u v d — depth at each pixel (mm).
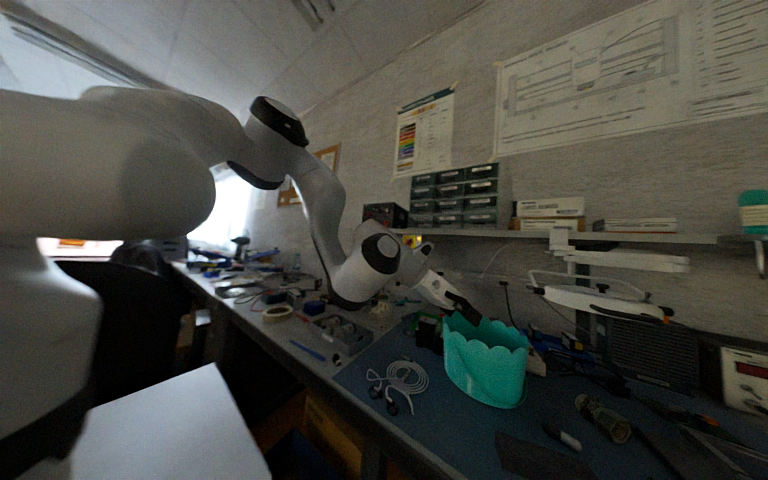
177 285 1642
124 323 468
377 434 279
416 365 430
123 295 461
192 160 153
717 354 401
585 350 535
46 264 155
